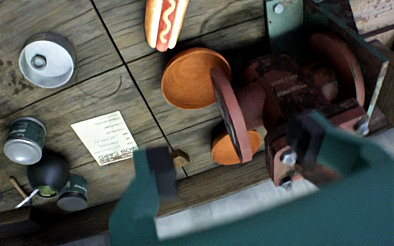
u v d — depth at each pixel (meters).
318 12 0.373
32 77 0.388
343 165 0.109
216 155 0.622
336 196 0.069
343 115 0.287
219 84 0.339
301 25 0.443
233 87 0.532
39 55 0.383
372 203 0.066
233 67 0.496
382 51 0.466
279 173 0.326
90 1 0.349
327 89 0.364
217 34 0.437
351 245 0.056
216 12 0.407
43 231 0.724
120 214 0.076
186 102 0.478
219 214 0.669
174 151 0.634
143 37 0.411
